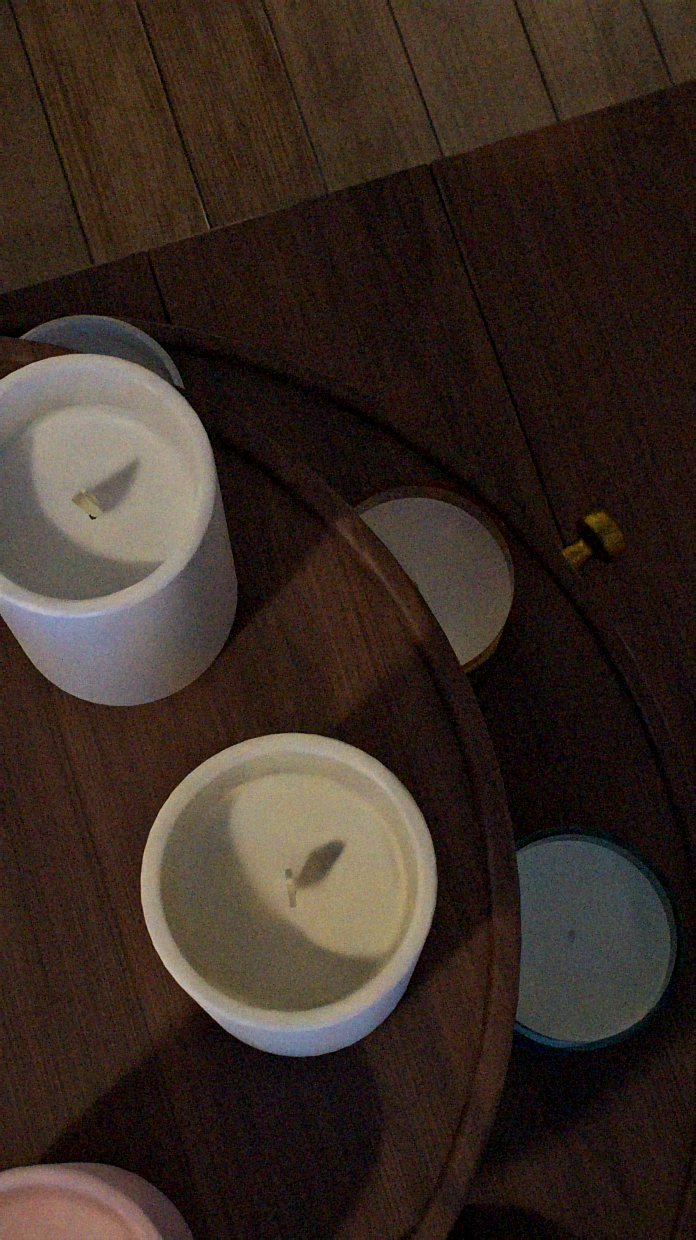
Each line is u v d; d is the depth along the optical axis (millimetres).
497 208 1114
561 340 1097
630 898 908
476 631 934
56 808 712
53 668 683
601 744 988
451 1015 696
